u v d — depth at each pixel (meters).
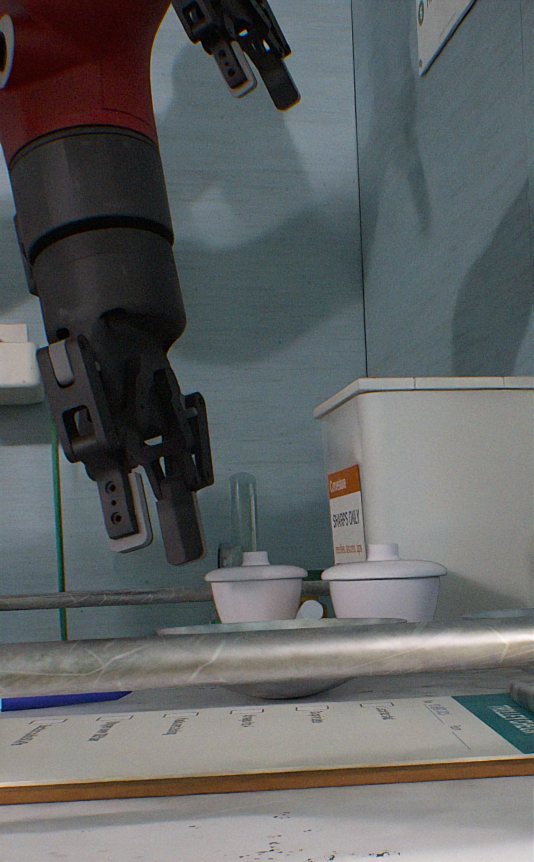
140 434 0.699
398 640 0.261
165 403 0.737
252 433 1.577
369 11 1.508
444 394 0.685
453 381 0.684
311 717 0.438
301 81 1.586
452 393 0.686
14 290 1.513
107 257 0.705
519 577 0.700
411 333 1.389
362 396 0.681
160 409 0.735
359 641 0.259
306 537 1.593
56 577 1.527
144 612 1.550
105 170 0.713
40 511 1.522
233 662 0.253
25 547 1.519
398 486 0.682
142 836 0.277
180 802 0.315
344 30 1.597
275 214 1.580
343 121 1.598
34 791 0.321
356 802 0.306
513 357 1.072
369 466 0.683
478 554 0.694
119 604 0.837
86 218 0.707
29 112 0.718
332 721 0.425
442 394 0.685
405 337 1.415
